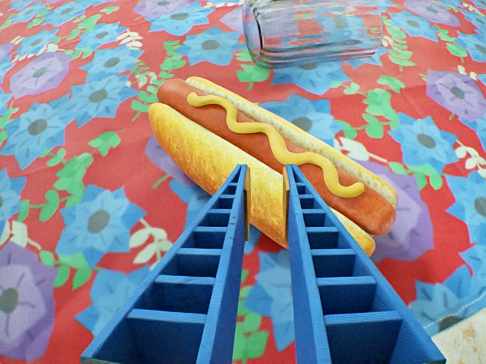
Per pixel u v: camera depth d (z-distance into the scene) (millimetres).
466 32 334
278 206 163
